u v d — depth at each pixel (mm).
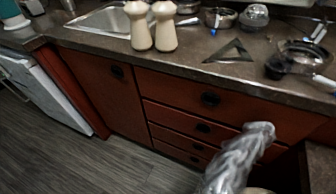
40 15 781
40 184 1064
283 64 357
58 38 587
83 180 1072
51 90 808
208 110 522
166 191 1006
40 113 1510
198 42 509
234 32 550
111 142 1265
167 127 774
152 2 839
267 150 538
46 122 1432
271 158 561
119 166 1129
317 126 381
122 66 555
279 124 430
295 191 695
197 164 927
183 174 1074
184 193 994
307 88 345
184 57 451
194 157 868
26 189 1044
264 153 558
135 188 1026
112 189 1026
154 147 1108
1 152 1239
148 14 761
